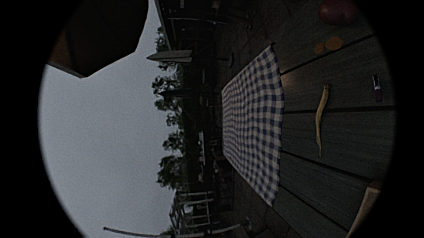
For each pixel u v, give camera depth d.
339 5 0.057
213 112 5.486
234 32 2.280
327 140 0.169
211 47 4.358
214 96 5.119
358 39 0.072
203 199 4.471
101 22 0.499
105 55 0.635
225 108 0.985
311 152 0.210
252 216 1.567
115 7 0.573
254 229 1.407
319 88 0.187
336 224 0.088
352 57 0.095
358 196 0.072
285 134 0.311
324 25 0.128
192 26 4.641
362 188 0.070
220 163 3.280
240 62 2.139
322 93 0.181
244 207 1.945
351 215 0.068
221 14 1.341
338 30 0.102
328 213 0.118
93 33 0.443
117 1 0.556
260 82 0.439
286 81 0.295
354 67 0.097
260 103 0.451
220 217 4.514
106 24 0.575
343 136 0.132
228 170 2.849
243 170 0.605
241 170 0.633
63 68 0.227
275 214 1.015
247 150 0.576
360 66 0.085
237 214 2.303
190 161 4.900
